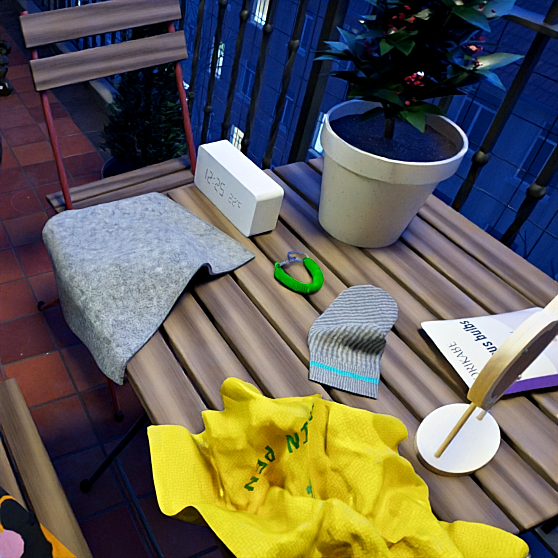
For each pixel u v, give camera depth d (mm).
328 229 824
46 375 1520
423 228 837
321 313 718
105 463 1250
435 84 684
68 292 770
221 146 866
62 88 2771
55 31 1182
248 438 501
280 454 509
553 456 570
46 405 1451
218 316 707
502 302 727
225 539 440
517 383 612
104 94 2608
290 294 735
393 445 537
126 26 1242
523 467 562
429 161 724
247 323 699
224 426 530
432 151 738
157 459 541
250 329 692
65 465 1331
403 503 496
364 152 701
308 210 868
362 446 512
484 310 716
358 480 504
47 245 830
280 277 744
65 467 1328
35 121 2533
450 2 597
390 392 625
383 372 646
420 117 646
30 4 3492
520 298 732
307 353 664
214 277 759
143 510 1254
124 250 748
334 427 524
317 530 440
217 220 848
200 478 535
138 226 799
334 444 518
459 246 814
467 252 804
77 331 808
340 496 513
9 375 1519
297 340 679
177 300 727
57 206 1304
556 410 609
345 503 509
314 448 529
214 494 533
